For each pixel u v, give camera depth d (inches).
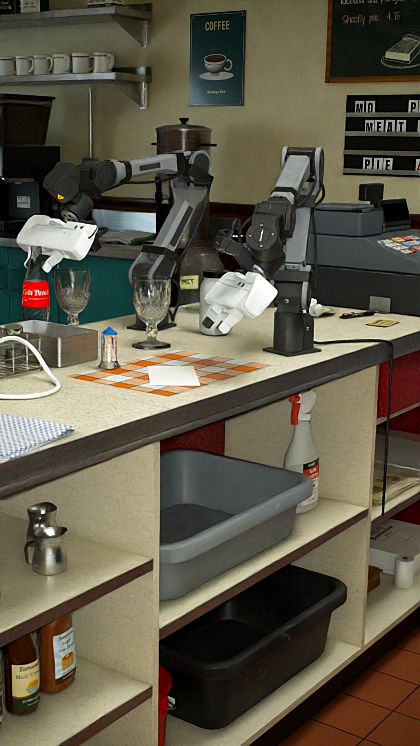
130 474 69.99
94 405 67.89
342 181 170.32
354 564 98.72
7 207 204.17
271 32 173.42
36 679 67.95
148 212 195.17
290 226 76.68
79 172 86.85
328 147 170.78
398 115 161.95
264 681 89.02
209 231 185.75
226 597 78.40
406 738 94.46
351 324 100.26
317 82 169.98
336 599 94.61
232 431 104.59
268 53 174.43
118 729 74.89
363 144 166.64
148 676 72.20
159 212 181.58
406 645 112.05
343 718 97.57
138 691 71.38
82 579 66.62
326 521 93.14
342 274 109.78
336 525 92.11
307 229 85.98
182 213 95.54
